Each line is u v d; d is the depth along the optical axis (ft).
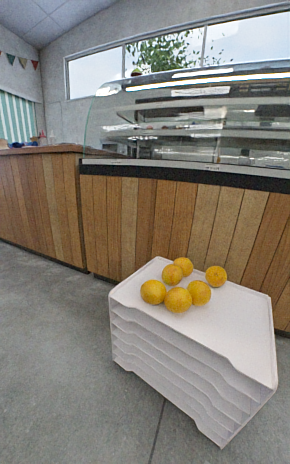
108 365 2.093
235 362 1.067
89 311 2.954
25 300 3.037
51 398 1.689
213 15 6.915
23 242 4.471
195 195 2.260
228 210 2.151
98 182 2.805
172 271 1.750
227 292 1.785
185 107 3.045
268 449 1.376
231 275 2.426
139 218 2.729
